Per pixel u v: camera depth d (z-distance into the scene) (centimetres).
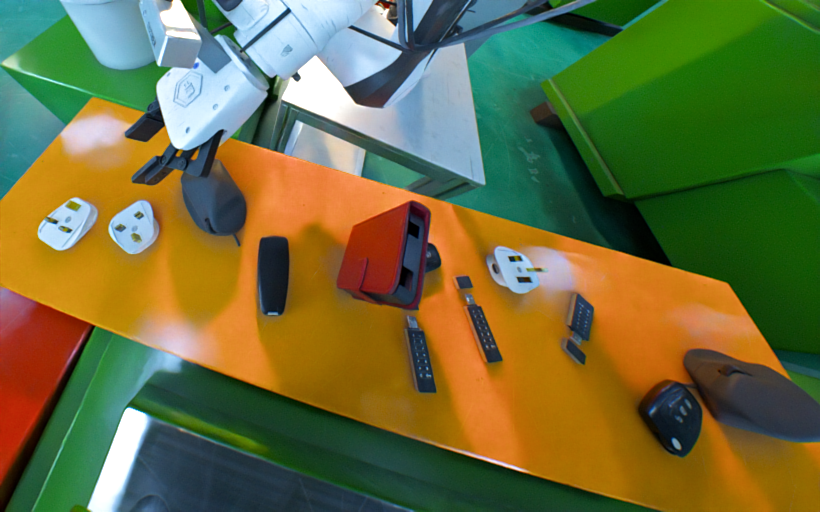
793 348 66.3
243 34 21.9
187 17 18.2
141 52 80.8
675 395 25.4
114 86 78.5
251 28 21.8
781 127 76.6
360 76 27.4
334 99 48.9
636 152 111.2
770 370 25.3
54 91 82.8
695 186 93.1
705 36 98.4
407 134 45.7
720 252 83.7
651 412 24.6
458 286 30.6
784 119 76.3
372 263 23.5
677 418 24.2
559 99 148.7
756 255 76.6
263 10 21.4
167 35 15.0
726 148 86.8
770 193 77.0
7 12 163.3
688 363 27.9
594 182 134.8
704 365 26.8
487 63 190.3
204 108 22.6
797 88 75.2
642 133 110.8
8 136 112.6
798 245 70.0
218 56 22.3
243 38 23.3
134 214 28.7
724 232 84.0
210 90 23.1
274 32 21.4
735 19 91.5
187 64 17.1
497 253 32.3
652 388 26.4
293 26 21.4
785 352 68.5
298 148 99.8
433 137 46.0
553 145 147.7
